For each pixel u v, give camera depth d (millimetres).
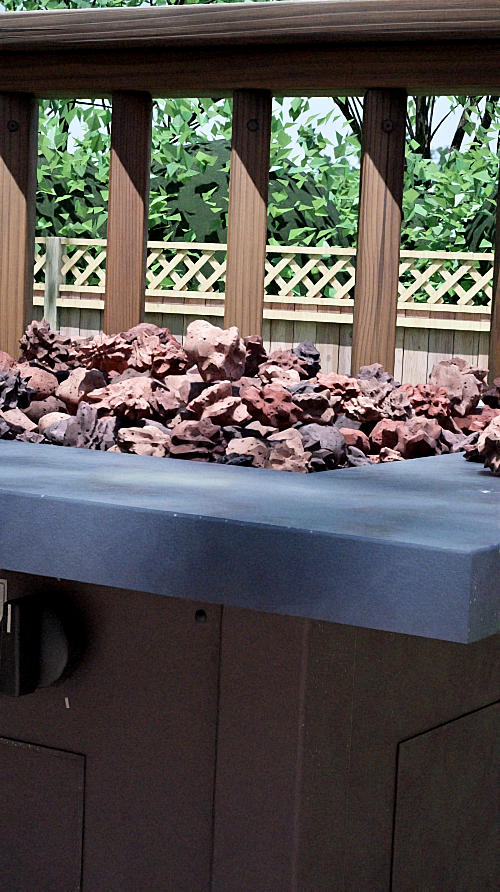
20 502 732
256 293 1756
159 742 901
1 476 784
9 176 1883
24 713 947
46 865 945
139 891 913
